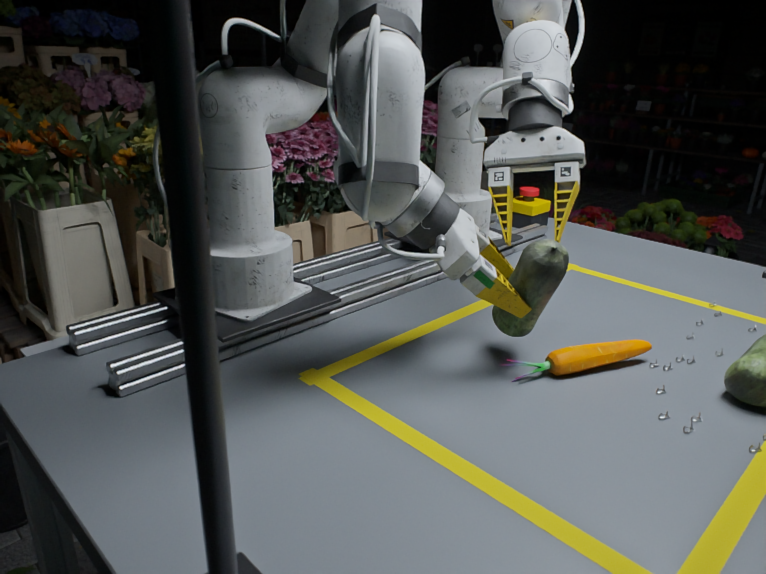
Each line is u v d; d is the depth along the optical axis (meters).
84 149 1.631
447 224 0.615
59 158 1.656
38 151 1.556
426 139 2.269
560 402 0.624
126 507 0.468
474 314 0.829
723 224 3.013
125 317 0.723
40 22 3.116
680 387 0.658
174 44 0.248
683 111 5.724
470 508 0.476
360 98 0.515
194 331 0.296
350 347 0.729
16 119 1.672
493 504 0.481
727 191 5.187
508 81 0.672
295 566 0.419
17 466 0.695
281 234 0.784
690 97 7.480
